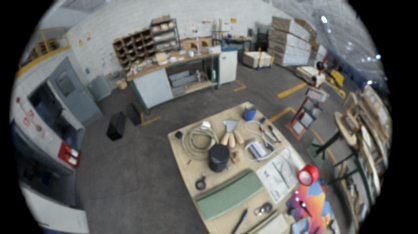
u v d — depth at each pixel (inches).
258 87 96.77
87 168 52.12
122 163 56.70
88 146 66.56
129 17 74.50
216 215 13.21
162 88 73.06
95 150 63.59
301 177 14.21
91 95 107.69
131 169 54.17
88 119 80.91
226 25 135.70
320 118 63.56
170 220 36.37
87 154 60.83
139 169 54.27
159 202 42.37
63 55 36.98
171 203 42.19
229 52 75.59
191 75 100.55
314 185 12.35
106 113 95.00
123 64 110.69
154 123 76.79
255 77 111.00
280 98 84.25
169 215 38.08
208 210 13.91
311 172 11.52
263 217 12.03
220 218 13.37
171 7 88.00
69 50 45.35
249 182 16.14
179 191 46.20
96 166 54.12
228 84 102.24
